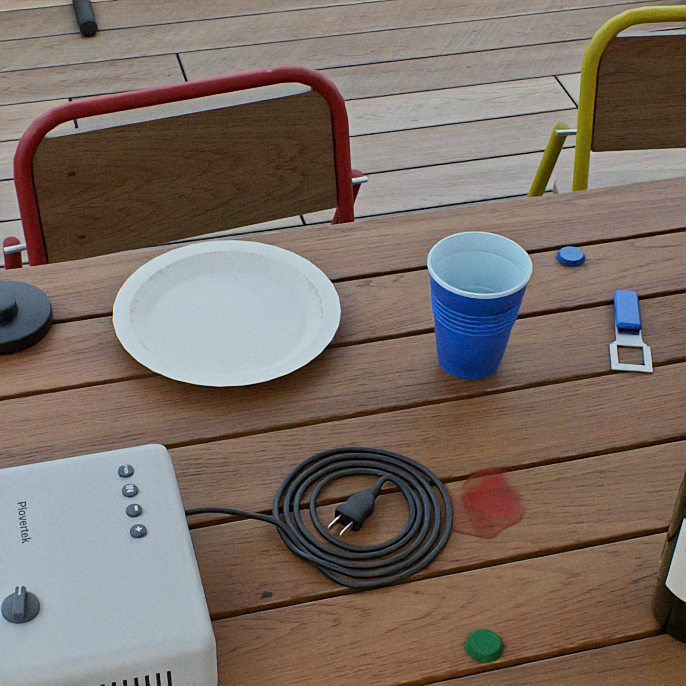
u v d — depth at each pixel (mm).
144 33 3347
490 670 1107
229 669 1091
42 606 1028
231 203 1745
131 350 1346
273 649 1106
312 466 1251
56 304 1422
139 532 1080
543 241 1521
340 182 1783
